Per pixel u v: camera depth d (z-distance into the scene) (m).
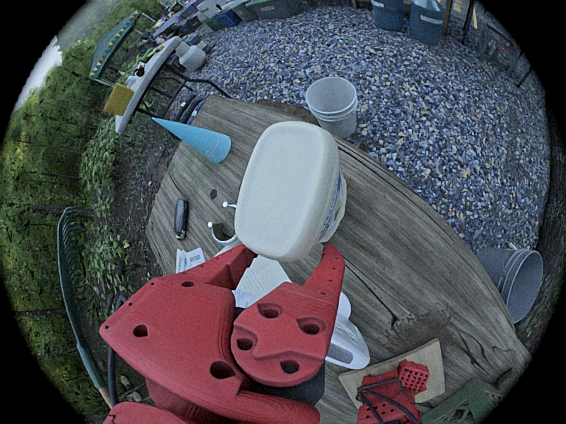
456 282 0.132
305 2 1.002
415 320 0.150
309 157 0.071
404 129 0.709
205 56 1.419
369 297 0.180
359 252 0.190
